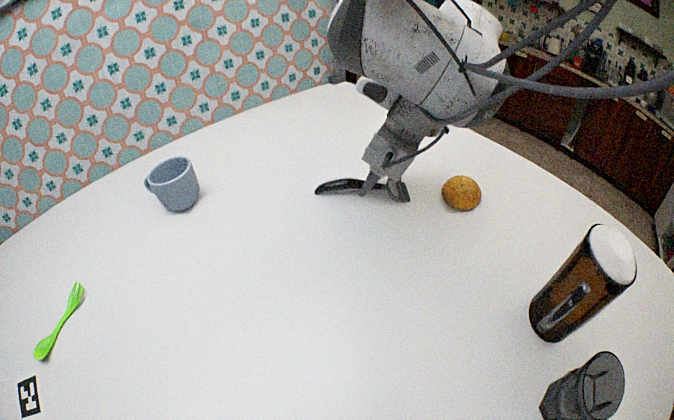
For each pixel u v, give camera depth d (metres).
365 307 0.316
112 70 0.494
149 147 0.661
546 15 1.693
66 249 0.414
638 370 0.120
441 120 0.228
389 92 0.317
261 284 0.353
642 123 1.049
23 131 0.394
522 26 1.969
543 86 0.103
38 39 0.321
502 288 0.303
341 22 0.194
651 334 0.143
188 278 0.364
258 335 0.298
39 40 0.324
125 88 0.539
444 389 0.224
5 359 0.203
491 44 0.180
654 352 0.116
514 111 2.292
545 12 1.681
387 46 0.194
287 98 0.839
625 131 1.257
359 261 0.369
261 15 0.649
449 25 0.177
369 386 0.242
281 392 0.244
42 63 0.359
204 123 0.732
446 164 0.518
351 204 0.454
